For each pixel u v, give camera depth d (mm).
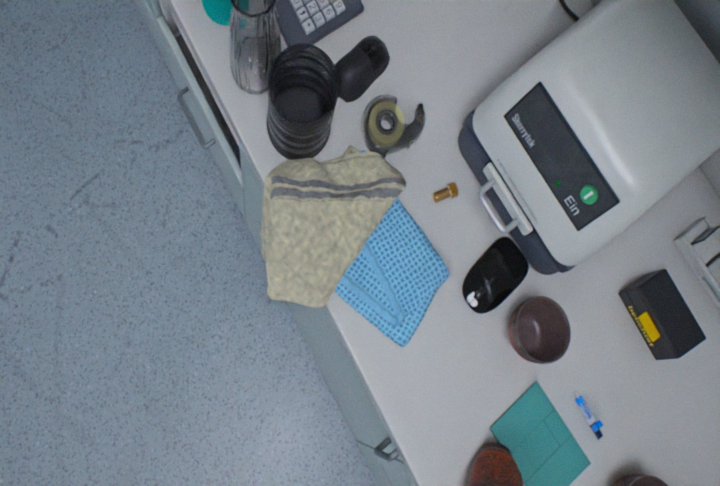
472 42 1056
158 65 1979
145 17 1806
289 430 1794
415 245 964
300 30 1033
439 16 1062
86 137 1925
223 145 1515
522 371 959
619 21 851
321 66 941
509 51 1056
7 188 1885
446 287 977
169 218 1891
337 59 1039
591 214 841
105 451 1761
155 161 1921
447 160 1016
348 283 958
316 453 1786
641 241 1005
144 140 1932
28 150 1909
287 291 965
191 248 1877
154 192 1903
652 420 955
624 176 818
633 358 971
